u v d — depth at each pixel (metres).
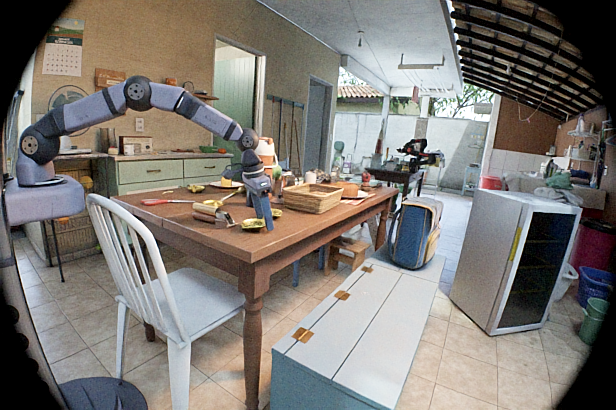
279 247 0.819
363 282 1.240
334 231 1.288
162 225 0.930
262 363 1.301
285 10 3.377
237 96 3.755
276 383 0.832
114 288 1.761
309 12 3.391
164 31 2.306
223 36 2.857
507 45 3.346
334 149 10.109
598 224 2.249
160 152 2.414
